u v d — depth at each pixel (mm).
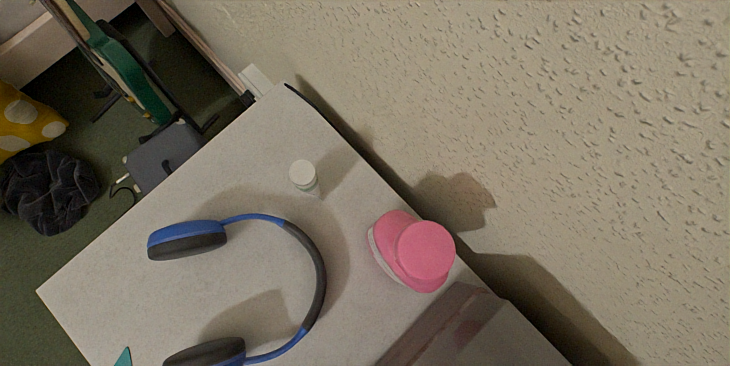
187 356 379
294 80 590
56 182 1223
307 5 339
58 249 1214
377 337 449
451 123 286
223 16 665
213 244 416
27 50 1041
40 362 1145
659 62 133
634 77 144
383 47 284
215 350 384
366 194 484
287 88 512
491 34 187
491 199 329
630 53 139
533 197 269
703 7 112
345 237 473
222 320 451
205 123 1305
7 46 1003
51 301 453
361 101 412
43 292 455
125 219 474
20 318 1170
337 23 317
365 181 487
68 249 1214
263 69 728
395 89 321
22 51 1033
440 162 359
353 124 504
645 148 164
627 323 296
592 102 168
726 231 162
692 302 215
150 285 458
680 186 164
